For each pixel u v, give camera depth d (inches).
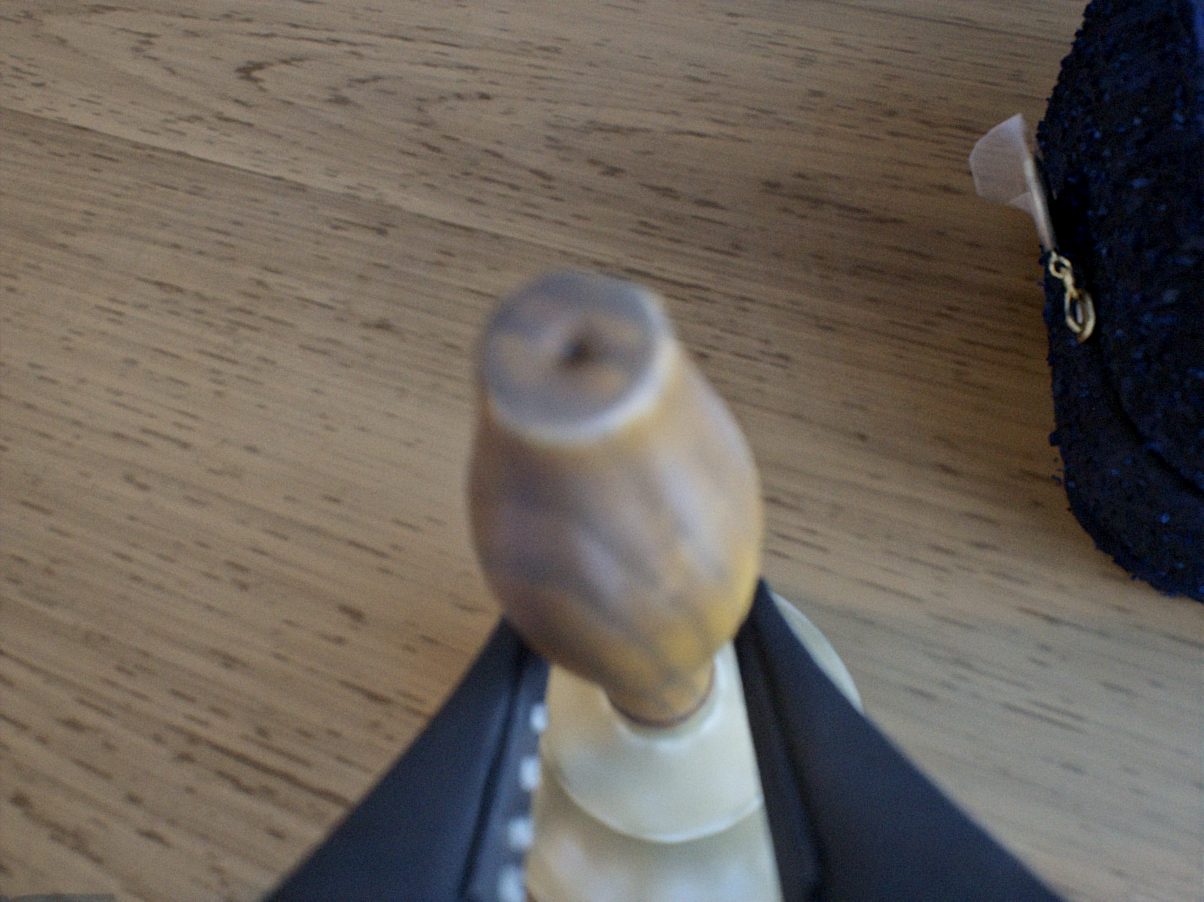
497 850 2.77
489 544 2.74
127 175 11.56
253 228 10.96
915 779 2.79
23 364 10.35
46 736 8.37
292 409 9.74
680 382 2.32
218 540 9.12
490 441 2.34
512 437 2.20
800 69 11.33
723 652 5.81
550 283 2.32
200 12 12.91
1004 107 10.75
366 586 8.75
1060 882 7.11
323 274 10.54
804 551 8.51
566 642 2.92
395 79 11.92
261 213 11.06
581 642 2.88
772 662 3.59
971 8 11.54
